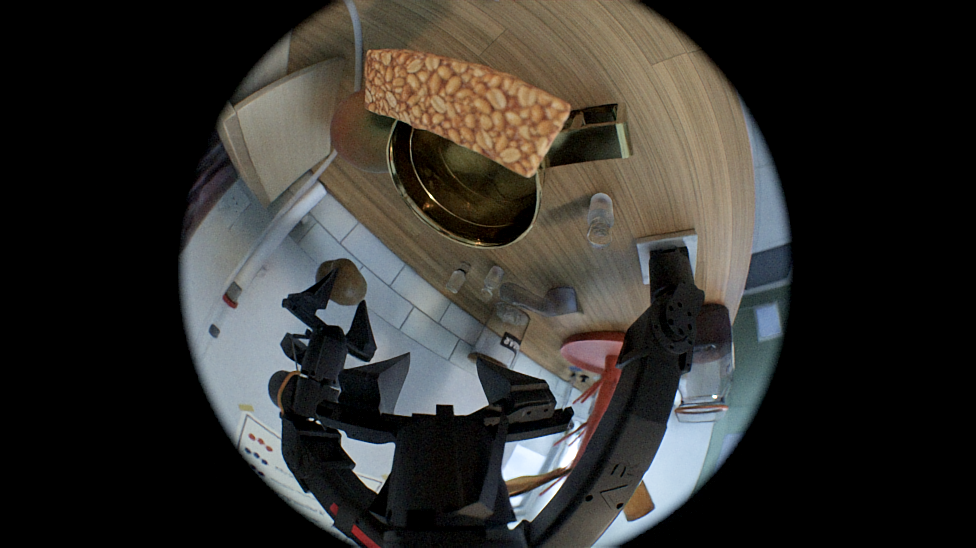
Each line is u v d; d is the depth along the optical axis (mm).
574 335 484
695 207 139
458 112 80
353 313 380
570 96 133
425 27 106
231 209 195
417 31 111
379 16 89
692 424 614
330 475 90
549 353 707
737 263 133
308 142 238
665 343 122
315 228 343
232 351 169
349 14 77
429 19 97
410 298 464
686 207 147
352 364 353
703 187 119
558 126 69
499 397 130
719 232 133
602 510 56
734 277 146
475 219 207
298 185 317
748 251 111
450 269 507
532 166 89
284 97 112
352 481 103
